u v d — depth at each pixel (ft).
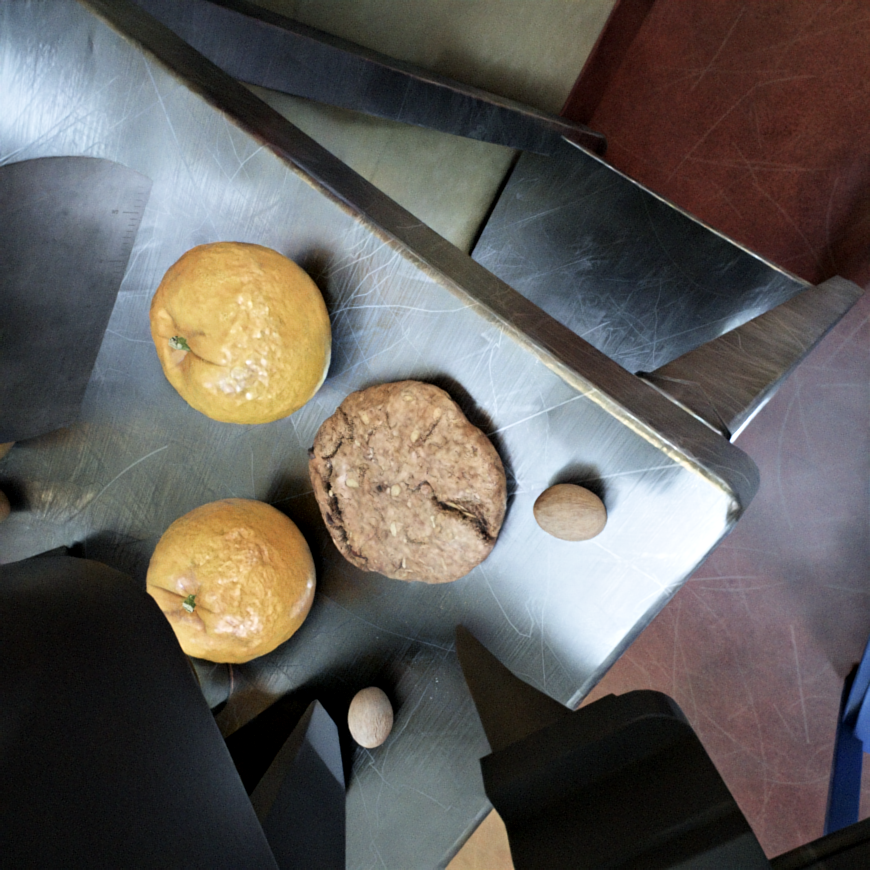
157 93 1.038
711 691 3.813
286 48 1.667
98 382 1.261
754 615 3.609
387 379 0.949
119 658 0.165
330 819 0.546
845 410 3.211
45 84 1.148
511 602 0.928
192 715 0.180
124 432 1.258
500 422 0.876
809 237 3.136
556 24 2.775
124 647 0.169
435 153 2.664
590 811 0.324
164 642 0.183
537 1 2.595
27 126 1.192
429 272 0.882
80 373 1.246
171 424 1.192
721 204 3.272
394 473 0.901
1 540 1.536
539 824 0.330
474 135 2.468
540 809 0.336
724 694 3.782
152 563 0.998
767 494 3.446
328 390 1.006
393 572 0.952
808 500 3.365
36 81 1.156
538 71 2.874
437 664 1.016
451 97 2.242
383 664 1.070
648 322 2.951
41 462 1.402
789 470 3.375
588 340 3.095
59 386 1.234
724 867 0.297
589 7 2.884
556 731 0.341
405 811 1.111
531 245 3.132
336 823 0.551
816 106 3.034
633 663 4.003
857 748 2.967
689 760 0.322
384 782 1.122
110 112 1.093
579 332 3.107
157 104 1.043
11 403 1.188
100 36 1.067
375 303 0.931
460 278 0.890
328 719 0.608
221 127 0.995
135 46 1.040
